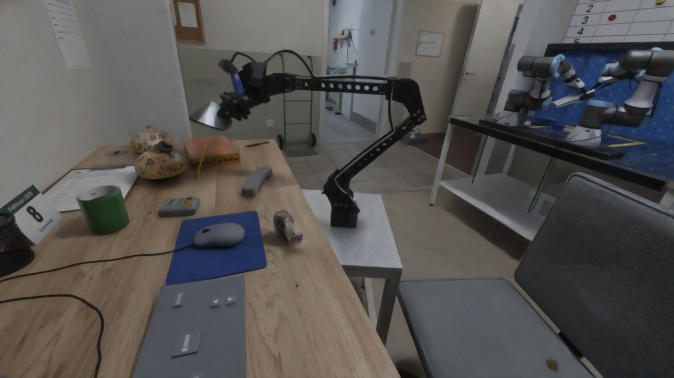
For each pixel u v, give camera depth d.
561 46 2.005
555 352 0.707
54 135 0.861
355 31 5.520
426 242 1.851
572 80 1.530
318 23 3.129
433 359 0.675
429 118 4.288
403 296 0.863
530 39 2.149
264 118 3.371
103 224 0.604
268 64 3.125
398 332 1.224
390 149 3.739
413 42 3.645
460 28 3.806
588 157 1.239
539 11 2.065
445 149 2.099
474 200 1.985
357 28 5.424
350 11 5.649
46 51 0.863
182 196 0.797
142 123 1.453
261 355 0.393
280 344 0.410
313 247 0.622
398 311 1.327
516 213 1.845
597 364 0.661
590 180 0.721
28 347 0.384
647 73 1.102
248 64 0.789
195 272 0.526
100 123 1.164
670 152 1.406
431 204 2.321
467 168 3.235
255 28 2.928
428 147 3.941
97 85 1.171
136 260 0.550
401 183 2.720
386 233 0.948
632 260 0.612
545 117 2.197
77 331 0.409
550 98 1.482
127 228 0.644
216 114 0.778
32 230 0.576
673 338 0.535
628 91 1.736
